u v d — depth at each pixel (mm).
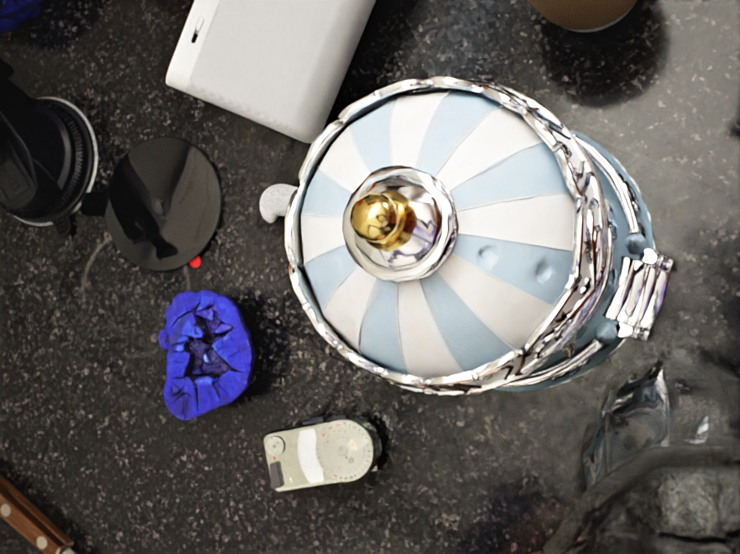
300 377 397
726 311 336
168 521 419
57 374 444
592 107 356
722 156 338
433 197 201
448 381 225
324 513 391
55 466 443
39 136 421
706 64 341
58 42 450
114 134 436
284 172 403
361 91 391
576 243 216
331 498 390
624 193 308
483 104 228
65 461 440
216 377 390
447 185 211
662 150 346
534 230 213
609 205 307
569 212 221
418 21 383
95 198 435
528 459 360
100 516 432
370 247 204
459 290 211
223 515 409
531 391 361
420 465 376
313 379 395
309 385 395
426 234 200
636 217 320
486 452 367
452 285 211
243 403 407
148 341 426
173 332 392
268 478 401
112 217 432
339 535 388
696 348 339
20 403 451
